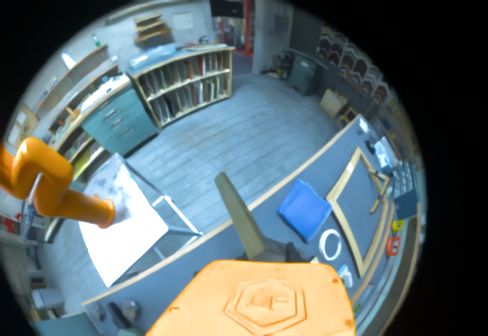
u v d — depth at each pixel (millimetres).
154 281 300
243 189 1279
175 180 1363
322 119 1479
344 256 260
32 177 95
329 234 287
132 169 642
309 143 1363
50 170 135
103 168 492
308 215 285
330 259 255
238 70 1985
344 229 264
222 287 66
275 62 1450
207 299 57
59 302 848
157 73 969
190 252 313
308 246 288
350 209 293
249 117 1520
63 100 555
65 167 183
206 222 1230
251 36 1417
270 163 1326
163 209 1296
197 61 910
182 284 294
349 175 302
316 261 258
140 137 1350
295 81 1484
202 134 1490
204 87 1329
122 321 242
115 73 824
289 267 73
